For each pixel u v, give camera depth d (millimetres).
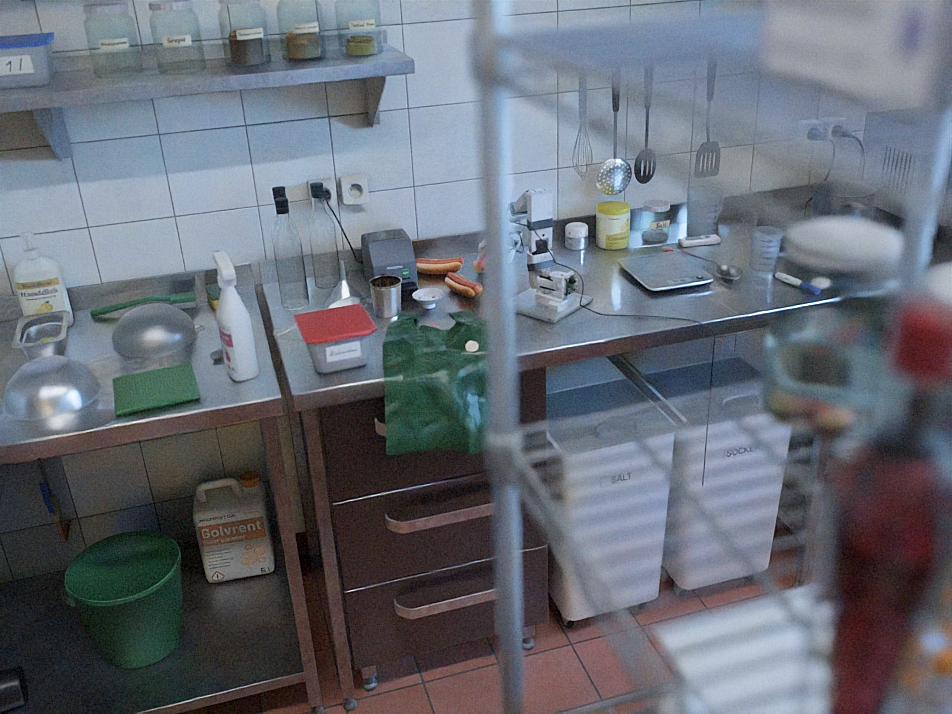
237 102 2193
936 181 309
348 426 1935
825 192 2481
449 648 2439
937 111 431
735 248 2467
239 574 2465
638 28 674
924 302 303
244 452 2585
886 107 409
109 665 2218
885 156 2545
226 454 2572
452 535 2135
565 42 637
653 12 2399
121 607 2087
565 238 2521
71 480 2470
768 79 2577
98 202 2196
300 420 2541
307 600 2630
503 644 952
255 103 2206
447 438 1944
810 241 356
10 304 2219
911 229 884
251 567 2465
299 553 2781
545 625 2500
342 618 2138
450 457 2043
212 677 2169
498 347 798
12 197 2136
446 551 2150
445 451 2032
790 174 2728
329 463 1959
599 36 642
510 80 667
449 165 2411
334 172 2332
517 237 2290
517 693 982
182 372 1923
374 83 2148
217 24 2110
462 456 2051
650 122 471
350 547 2065
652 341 2042
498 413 829
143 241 2264
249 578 2483
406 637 2224
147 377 1909
